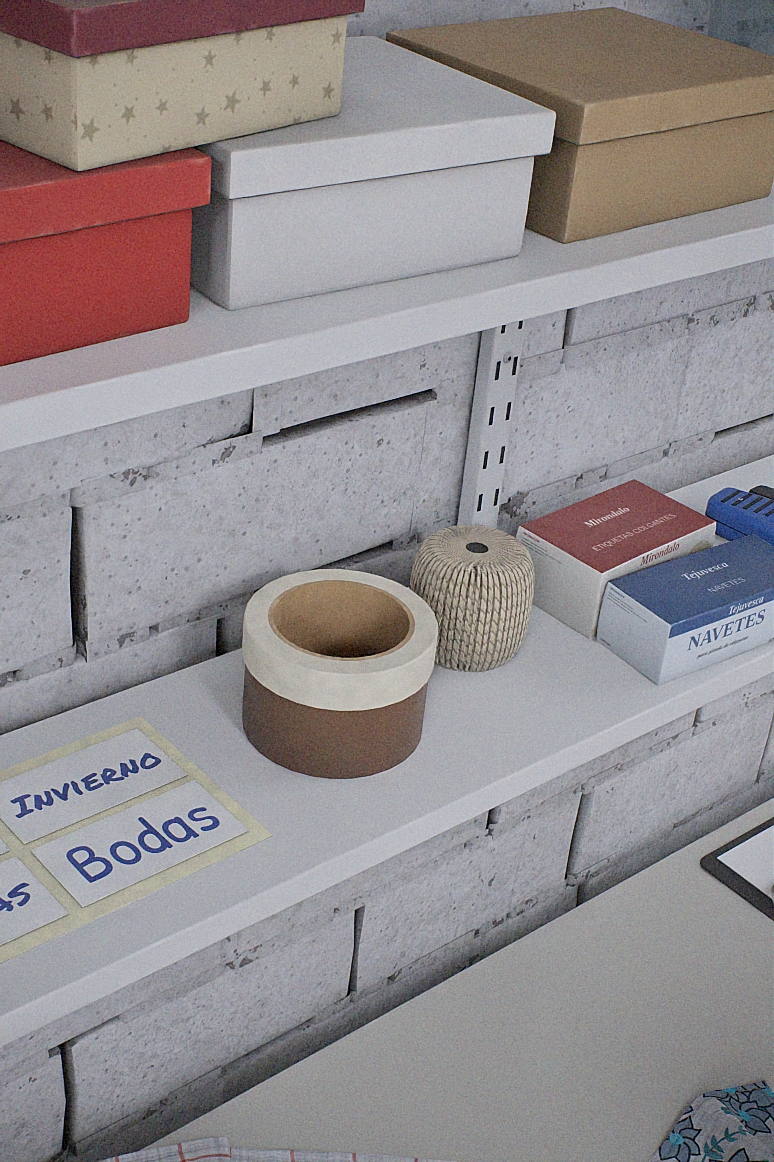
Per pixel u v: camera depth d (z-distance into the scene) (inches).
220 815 33.67
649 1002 49.78
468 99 28.37
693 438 48.83
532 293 28.88
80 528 35.40
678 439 48.36
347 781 35.09
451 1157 44.20
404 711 34.94
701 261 31.64
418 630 35.23
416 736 35.95
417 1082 46.32
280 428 37.72
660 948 51.83
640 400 46.25
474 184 28.13
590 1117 45.79
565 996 49.68
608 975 50.61
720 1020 49.40
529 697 38.38
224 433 36.72
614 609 39.80
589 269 29.60
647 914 53.13
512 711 37.84
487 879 52.85
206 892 31.77
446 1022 48.35
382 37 34.25
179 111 24.04
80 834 32.79
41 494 34.01
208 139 24.72
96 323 24.54
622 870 58.60
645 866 59.58
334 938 48.75
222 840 33.01
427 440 41.19
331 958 49.14
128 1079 45.33
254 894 31.84
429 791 35.05
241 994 46.94
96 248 23.93
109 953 30.15
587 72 30.75
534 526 41.44
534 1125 45.37
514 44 32.16
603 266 29.81
